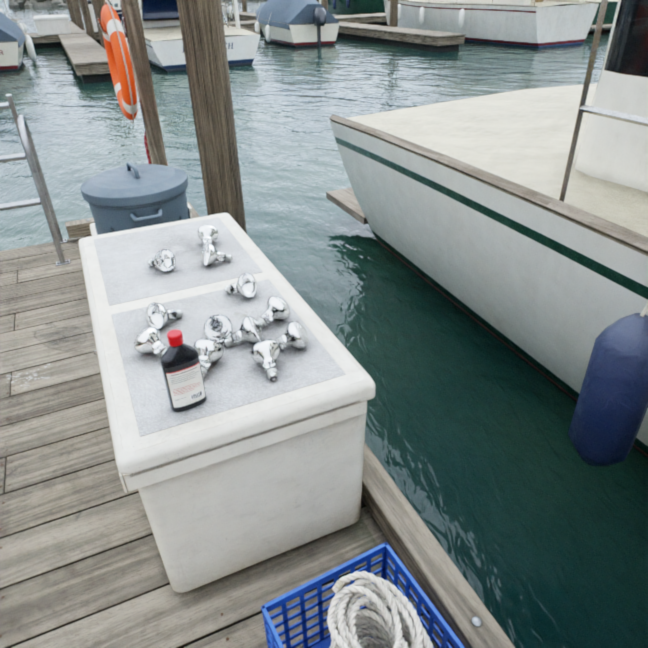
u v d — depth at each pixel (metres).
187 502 1.304
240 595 1.502
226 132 3.279
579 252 1.938
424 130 3.281
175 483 1.257
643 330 1.558
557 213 1.967
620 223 1.863
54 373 2.398
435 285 3.746
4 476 1.898
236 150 3.402
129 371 1.399
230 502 1.367
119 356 1.460
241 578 1.545
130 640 1.406
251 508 1.412
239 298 1.709
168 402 1.290
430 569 1.417
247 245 2.057
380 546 1.313
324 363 1.405
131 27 3.069
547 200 2.002
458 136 3.080
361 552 1.604
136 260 1.969
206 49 3.014
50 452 1.988
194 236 2.142
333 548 1.618
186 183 2.478
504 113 3.553
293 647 1.336
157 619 1.451
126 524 1.712
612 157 2.197
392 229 3.830
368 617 1.173
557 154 2.617
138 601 1.495
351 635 1.043
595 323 2.083
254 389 1.323
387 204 3.604
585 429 1.758
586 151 2.321
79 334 2.668
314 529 1.573
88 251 2.051
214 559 1.453
